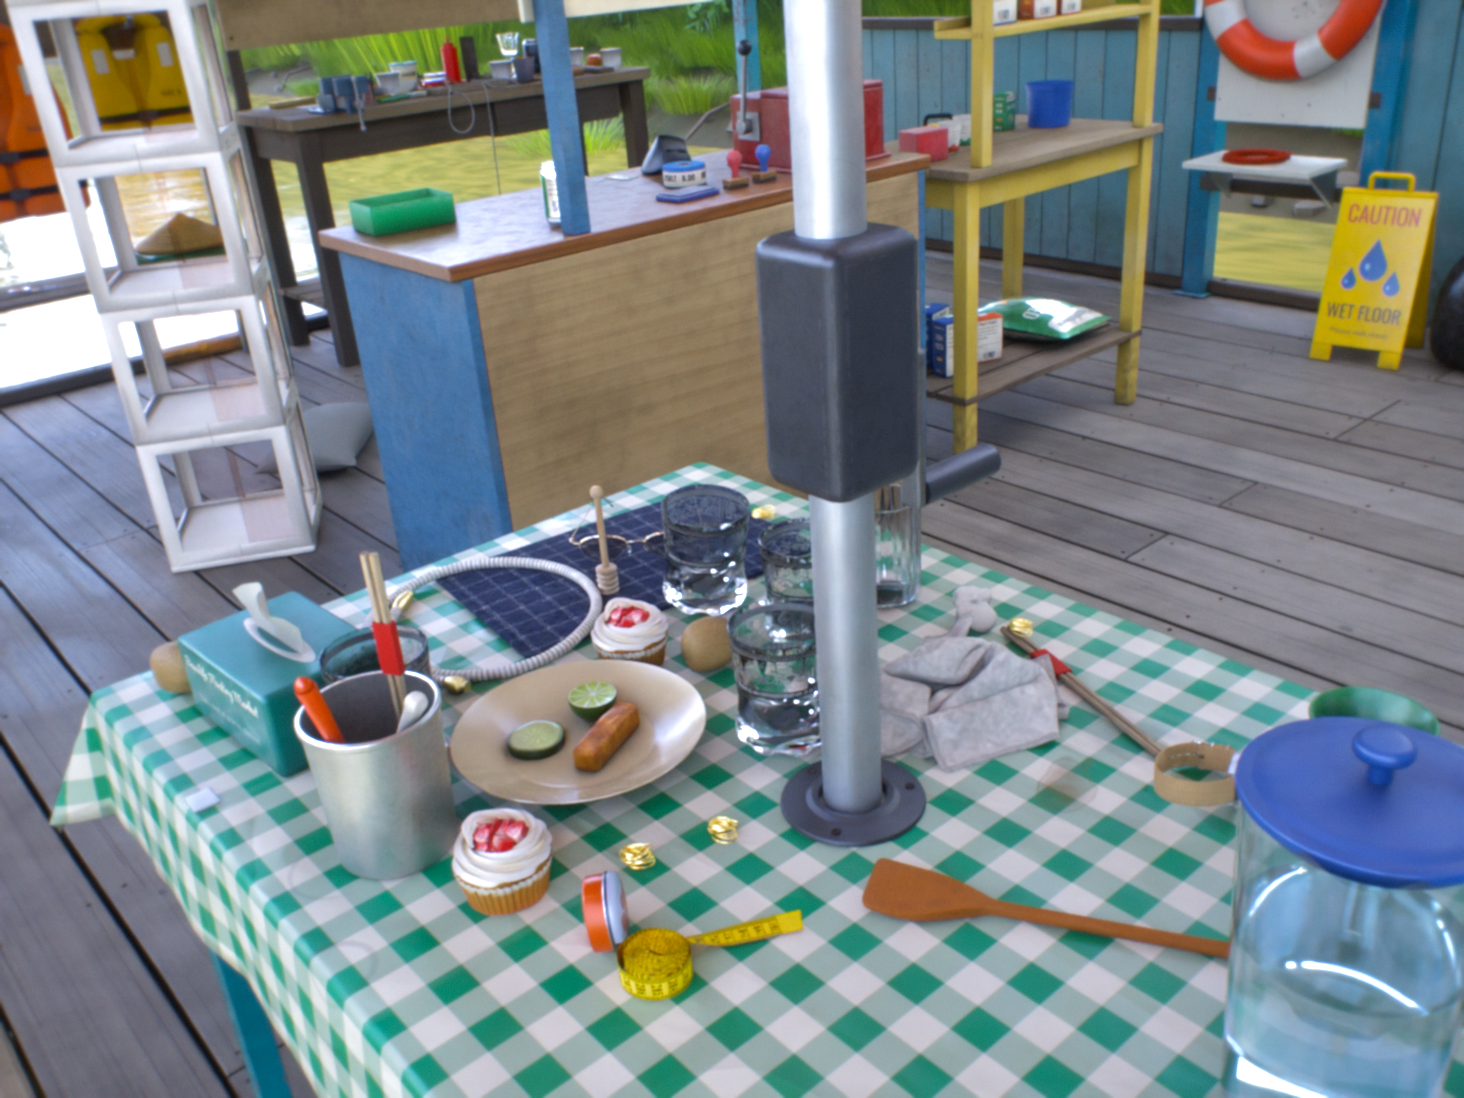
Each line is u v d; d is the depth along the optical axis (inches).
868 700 34.48
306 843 36.64
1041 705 38.82
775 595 43.55
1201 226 181.95
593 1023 29.79
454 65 192.69
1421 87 155.87
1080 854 33.95
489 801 37.87
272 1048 51.90
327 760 33.11
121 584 122.17
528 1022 29.95
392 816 33.94
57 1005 72.35
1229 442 135.42
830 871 34.03
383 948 32.54
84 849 85.22
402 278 92.88
